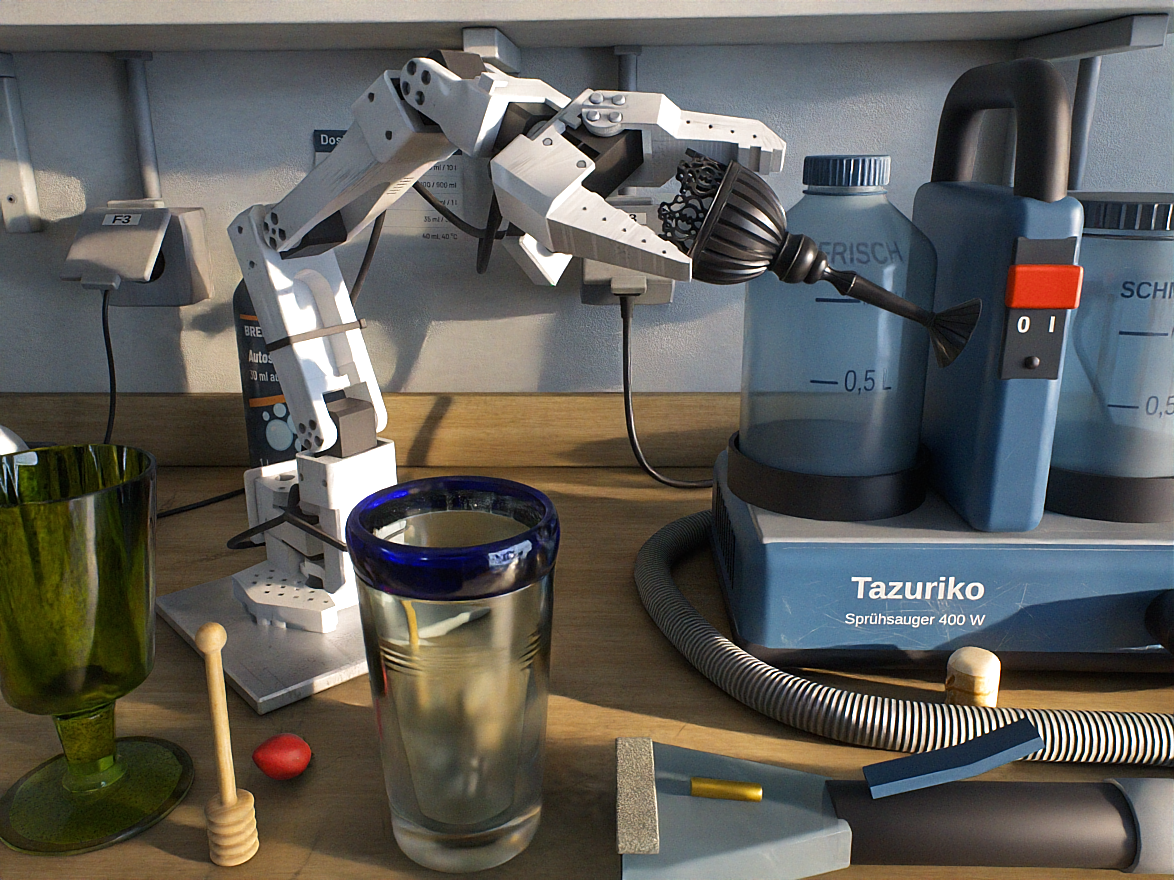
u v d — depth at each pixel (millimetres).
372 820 457
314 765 497
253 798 434
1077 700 547
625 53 822
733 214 418
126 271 792
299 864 430
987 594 546
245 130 871
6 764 502
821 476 568
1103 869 423
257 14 637
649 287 848
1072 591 544
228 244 901
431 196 549
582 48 841
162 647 613
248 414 827
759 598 554
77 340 932
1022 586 544
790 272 436
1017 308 507
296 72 855
